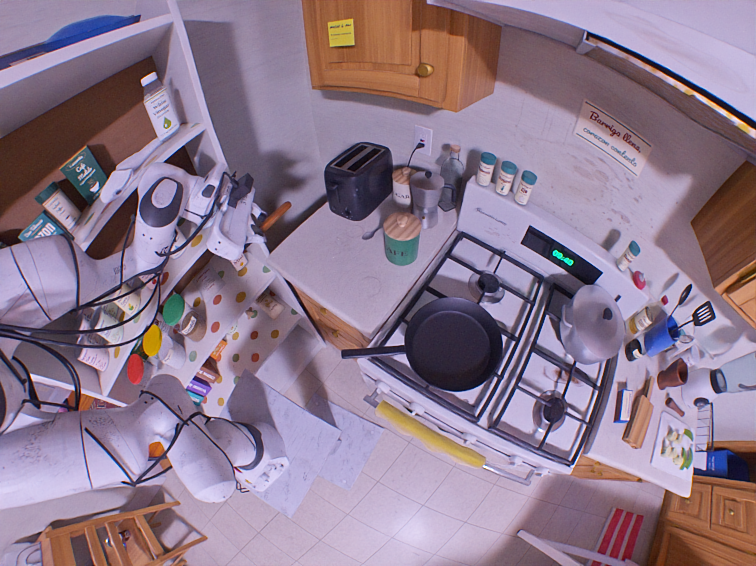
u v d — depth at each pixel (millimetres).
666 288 547
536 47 377
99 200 315
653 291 609
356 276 798
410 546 908
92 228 245
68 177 217
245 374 673
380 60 421
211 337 783
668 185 363
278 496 481
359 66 463
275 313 1186
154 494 815
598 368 652
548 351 704
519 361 695
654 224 480
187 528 742
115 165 371
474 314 704
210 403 960
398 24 321
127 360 600
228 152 818
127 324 453
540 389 644
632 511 693
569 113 481
